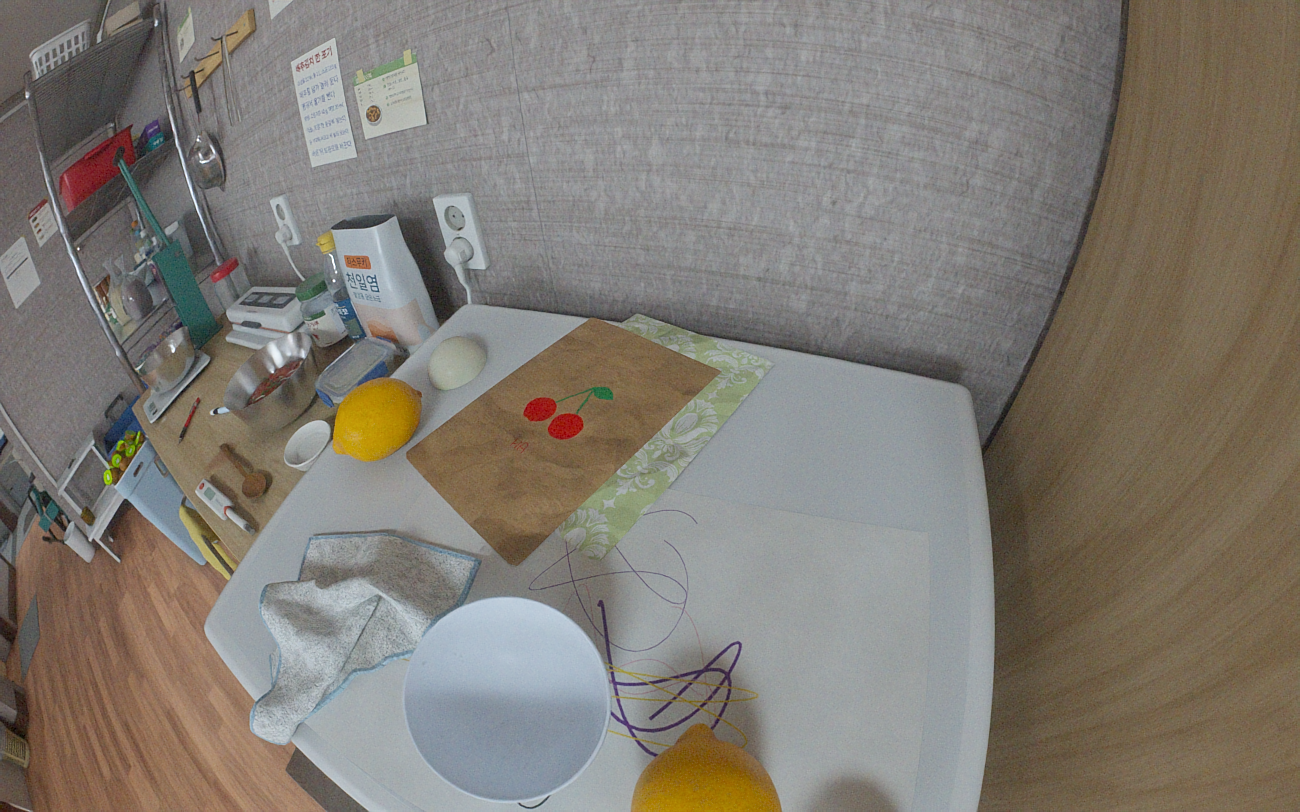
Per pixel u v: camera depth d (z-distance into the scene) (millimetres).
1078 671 223
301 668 233
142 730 515
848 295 500
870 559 317
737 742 231
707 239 510
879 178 400
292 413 522
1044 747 217
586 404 444
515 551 331
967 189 371
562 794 206
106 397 1117
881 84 336
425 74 441
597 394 454
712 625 290
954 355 499
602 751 229
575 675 247
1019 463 441
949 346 494
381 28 396
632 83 407
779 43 340
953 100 319
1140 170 218
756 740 231
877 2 282
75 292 802
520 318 565
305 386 535
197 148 517
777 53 347
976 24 259
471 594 306
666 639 284
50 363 688
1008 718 289
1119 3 164
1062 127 285
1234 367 130
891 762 209
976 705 225
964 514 336
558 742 221
